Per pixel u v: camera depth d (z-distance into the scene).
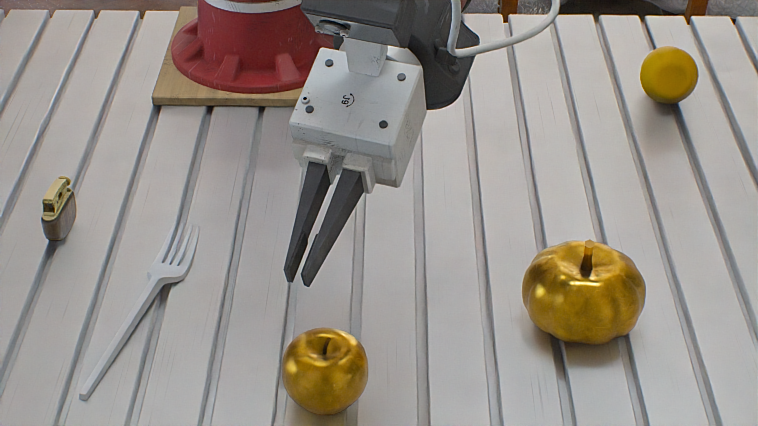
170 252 1.121
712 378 1.000
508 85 1.391
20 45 1.464
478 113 1.340
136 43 1.470
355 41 0.834
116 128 1.312
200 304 1.073
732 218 1.182
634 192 1.217
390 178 0.846
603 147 1.285
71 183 1.227
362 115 0.834
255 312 1.065
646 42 1.477
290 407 0.971
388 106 0.836
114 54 1.447
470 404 0.974
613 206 1.198
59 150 1.276
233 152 1.274
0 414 0.963
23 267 1.115
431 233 1.160
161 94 1.346
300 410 0.968
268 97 1.343
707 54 1.455
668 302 1.078
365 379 0.951
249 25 1.338
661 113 1.342
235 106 1.350
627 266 1.022
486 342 1.052
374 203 1.200
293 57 1.372
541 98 1.367
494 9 2.258
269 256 1.130
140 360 1.015
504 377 1.000
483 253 1.155
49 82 1.392
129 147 1.281
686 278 1.106
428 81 0.904
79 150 1.276
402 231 1.162
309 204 0.819
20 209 1.189
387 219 1.178
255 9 1.328
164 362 1.012
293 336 1.040
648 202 1.224
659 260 1.128
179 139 1.294
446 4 0.891
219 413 0.965
